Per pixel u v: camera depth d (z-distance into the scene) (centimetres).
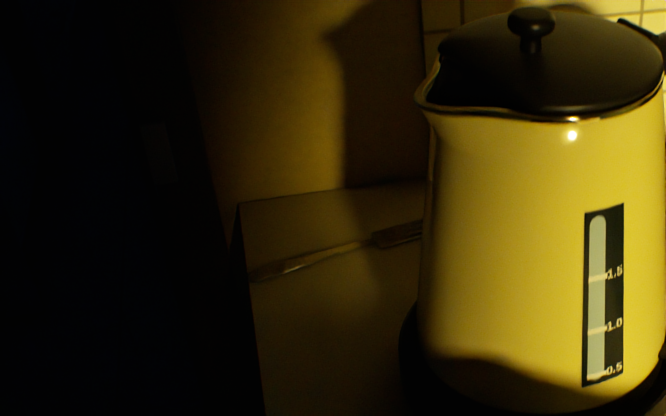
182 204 71.7
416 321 60.9
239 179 73.5
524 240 47.3
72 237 221.6
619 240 48.6
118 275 211.0
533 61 46.2
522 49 47.0
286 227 72.0
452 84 52.2
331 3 68.1
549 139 44.5
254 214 73.1
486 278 49.0
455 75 52.1
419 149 77.5
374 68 72.1
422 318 54.9
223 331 79.7
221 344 80.4
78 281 208.6
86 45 305.9
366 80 72.4
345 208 74.4
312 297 65.3
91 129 262.5
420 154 77.8
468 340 51.6
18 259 191.0
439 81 49.1
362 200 75.5
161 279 210.6
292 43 68.7
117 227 225.7
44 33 241.0
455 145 45.9
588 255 48.1
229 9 65.8
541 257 47.7
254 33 67.4
